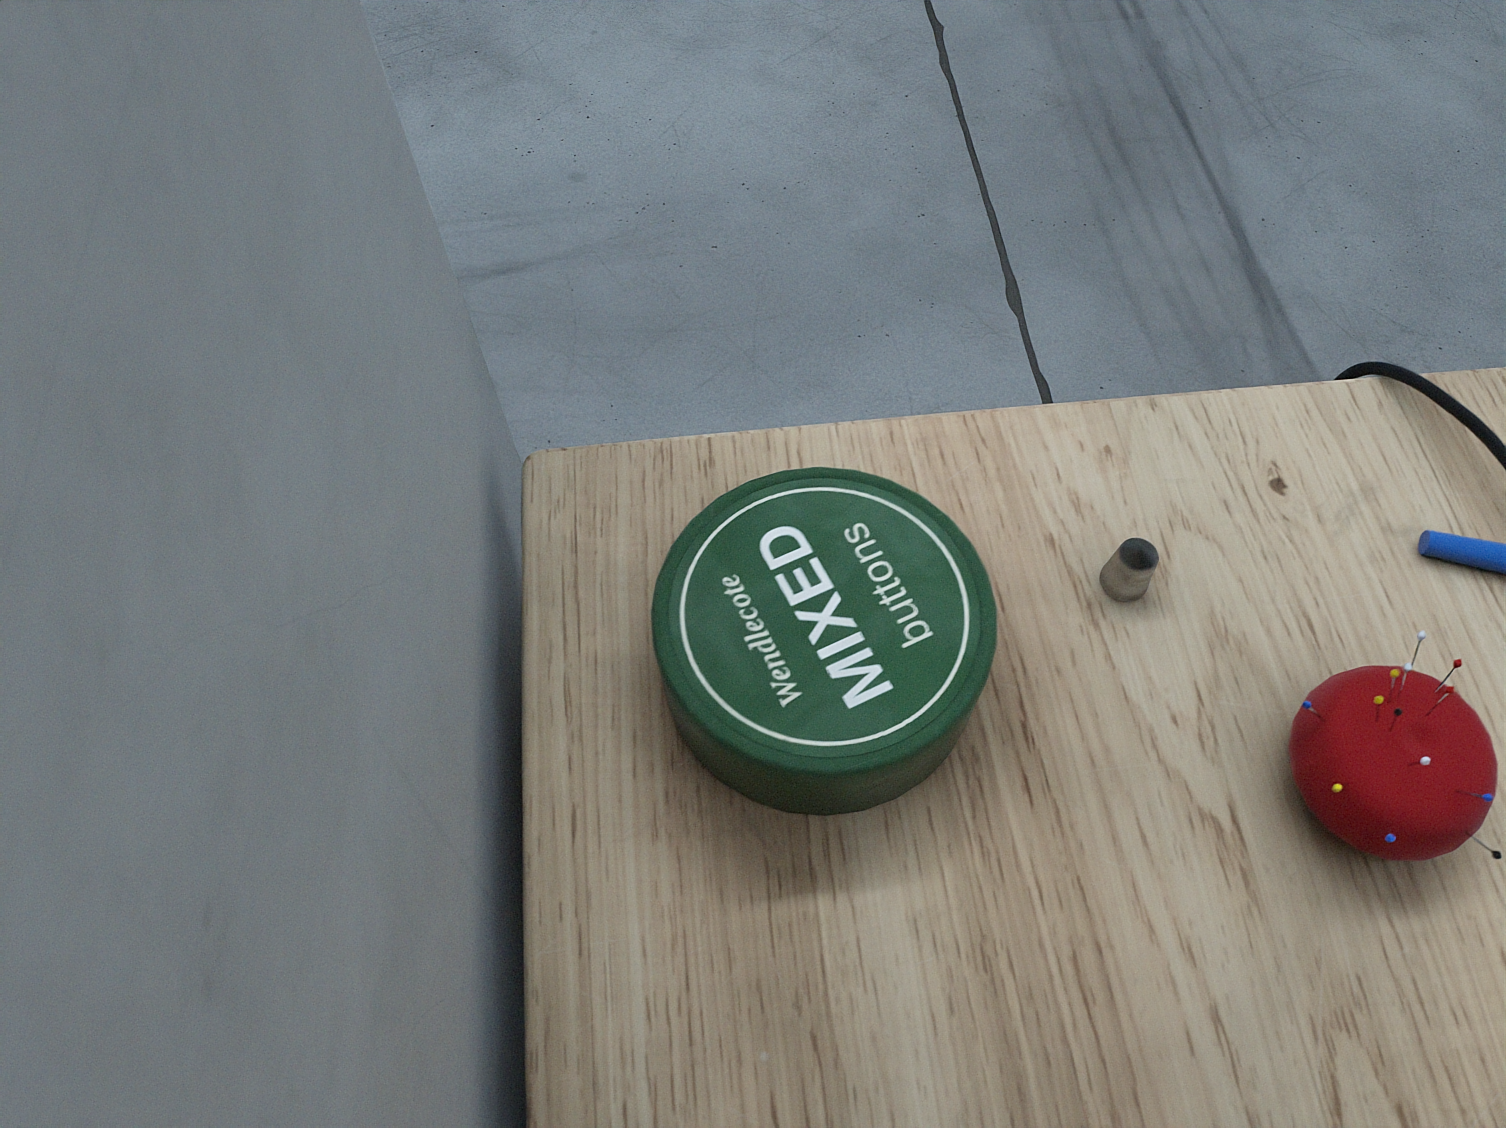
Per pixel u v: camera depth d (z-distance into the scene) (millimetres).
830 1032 311
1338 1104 300
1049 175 1557
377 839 240
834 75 1662
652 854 336
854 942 323
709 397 1367
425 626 298
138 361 155
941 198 1534
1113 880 331
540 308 1439
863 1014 314
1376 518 393
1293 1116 299
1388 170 1568
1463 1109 299
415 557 295
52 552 130
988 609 328
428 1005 264
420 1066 252
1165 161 1572
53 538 131
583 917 327
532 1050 309
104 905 133
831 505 346
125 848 140
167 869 150
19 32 130
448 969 285
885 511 345
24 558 124
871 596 331
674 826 340
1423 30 1730
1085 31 1717
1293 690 361
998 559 385
